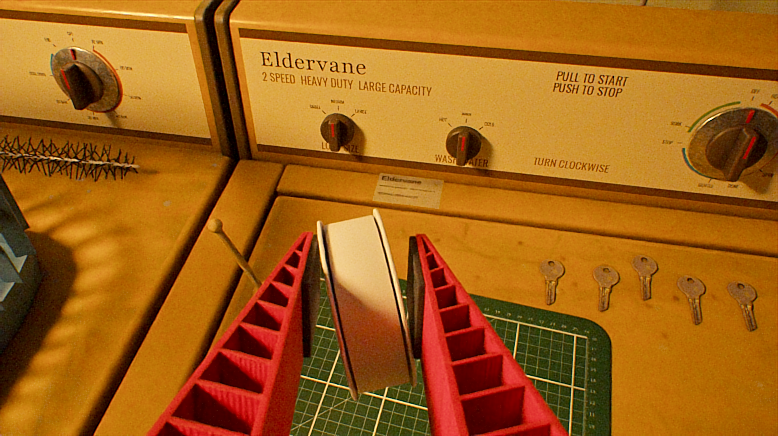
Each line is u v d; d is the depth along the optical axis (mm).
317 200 616
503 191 617
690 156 550
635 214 589
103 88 638
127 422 457
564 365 473
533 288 528
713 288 522
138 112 661
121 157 675
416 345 144
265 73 594
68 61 626
